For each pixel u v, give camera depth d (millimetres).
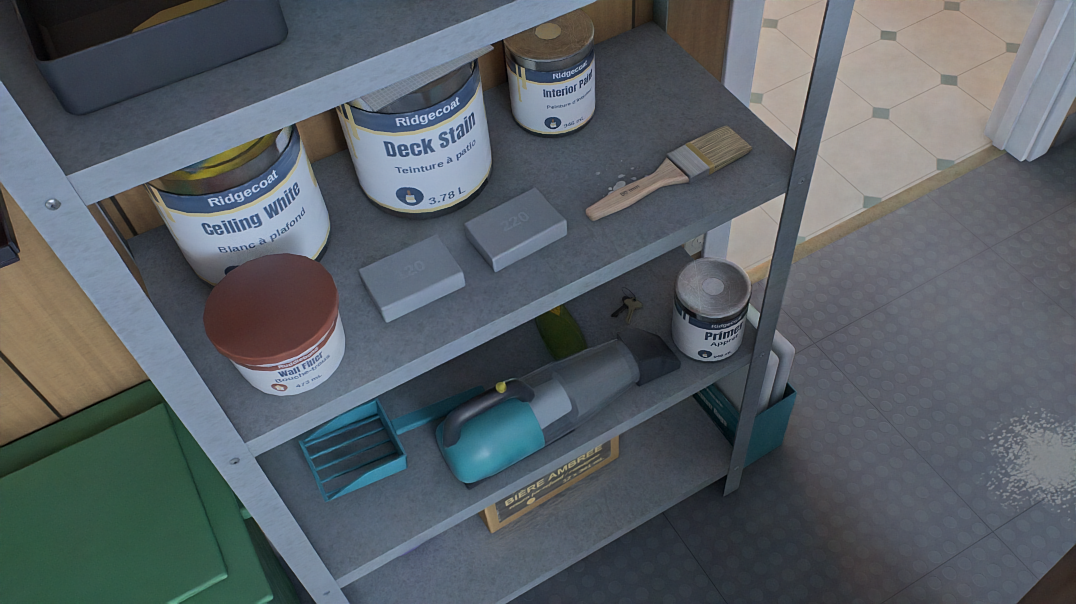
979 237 2170
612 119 1200
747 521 1789
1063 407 1895
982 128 2380
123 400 1283
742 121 1183
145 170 670
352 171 1173
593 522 1680
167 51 672
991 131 2342
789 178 1126
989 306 2053
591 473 1738
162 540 1144
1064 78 2107
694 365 1417
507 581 1625
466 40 734
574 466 1673
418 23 722
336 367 990
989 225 2189
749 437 1666
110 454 1221
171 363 811
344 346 1006
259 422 960
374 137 1014
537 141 1185
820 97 1034
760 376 1498
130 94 681
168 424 1243
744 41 1436
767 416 1725
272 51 712
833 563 1731
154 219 1125
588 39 1102
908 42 2597
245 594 1107
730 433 1775
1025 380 1937
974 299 2066
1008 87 2238
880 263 2142
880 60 2560
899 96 2470
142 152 659
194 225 963
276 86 687
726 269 1368
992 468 1825
